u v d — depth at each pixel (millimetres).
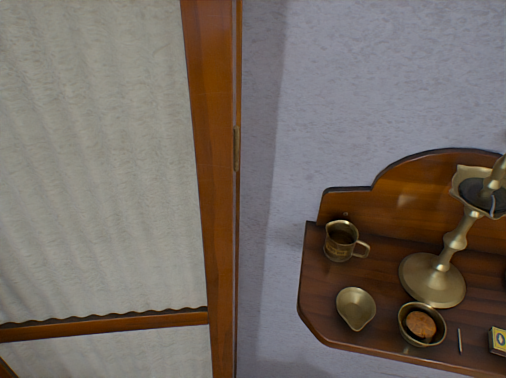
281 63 649
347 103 680
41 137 497
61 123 484
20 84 448
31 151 503
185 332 867
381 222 842
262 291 1124
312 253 837
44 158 516
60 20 405
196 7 391
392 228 850
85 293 734
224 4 391
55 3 395
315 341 1274
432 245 864
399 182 762
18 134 487
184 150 527
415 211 807
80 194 560
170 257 681
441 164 721
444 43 596
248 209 899
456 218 804
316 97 681
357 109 686
